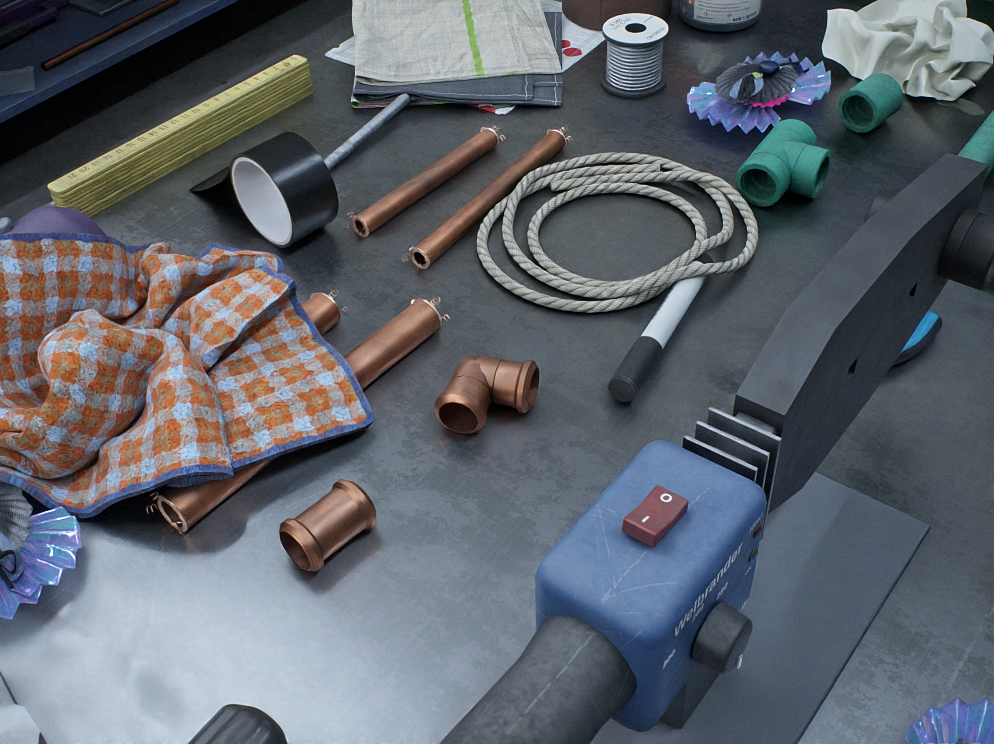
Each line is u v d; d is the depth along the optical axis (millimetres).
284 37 2916
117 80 2787
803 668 533
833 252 770
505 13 1015
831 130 881
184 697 542
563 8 1034
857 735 514
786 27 1005
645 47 905
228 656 558
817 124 888
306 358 676
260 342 687
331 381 662
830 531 591
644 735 512
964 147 823
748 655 540
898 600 566
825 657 537
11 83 2351
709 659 426
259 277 692
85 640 568
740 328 718
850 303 497
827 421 537
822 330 486
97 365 608
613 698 406
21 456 629
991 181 823
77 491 633
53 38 2492
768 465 474
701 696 519
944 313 720
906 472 626
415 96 924
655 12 1007
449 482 634
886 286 529
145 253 721
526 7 1024
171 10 2568
